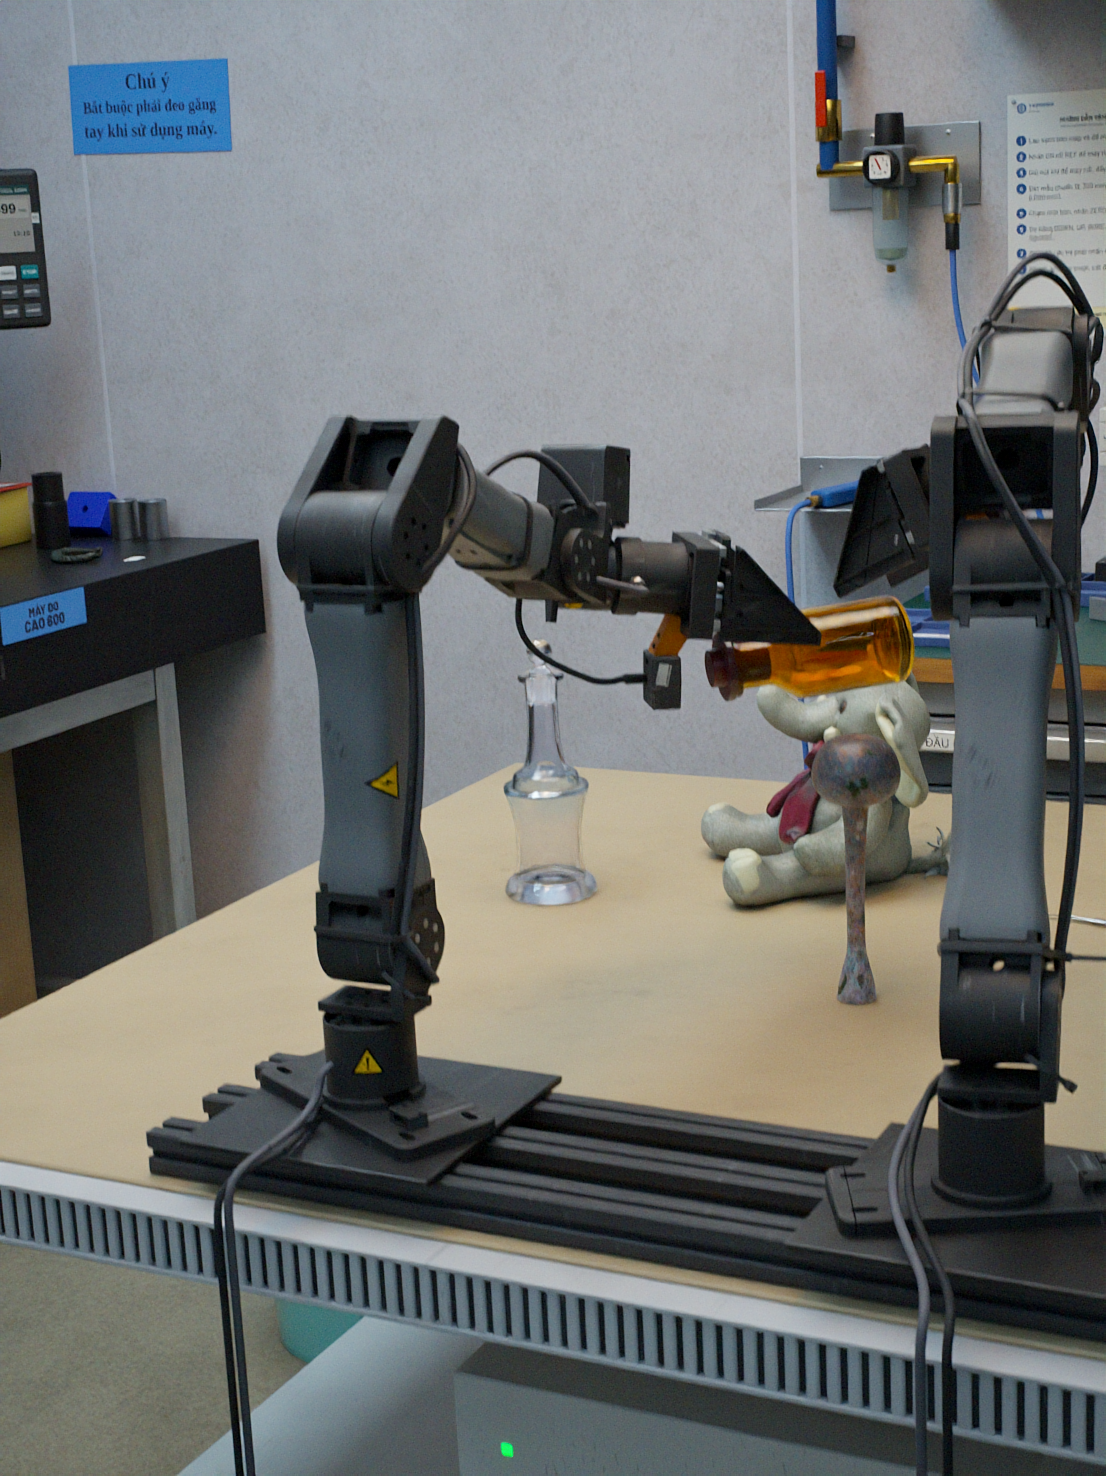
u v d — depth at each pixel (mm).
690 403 3108
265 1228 1441
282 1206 1465
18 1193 1525
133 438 3544
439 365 3271
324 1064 1579
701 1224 1339
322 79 3254
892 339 2960
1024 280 1543
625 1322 1326
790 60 2939
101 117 3437
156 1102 1650
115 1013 1842
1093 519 2894
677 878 2135
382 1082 1491
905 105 2886
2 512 3479
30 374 3607
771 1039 1714
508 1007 1811
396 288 3275
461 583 3334
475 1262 1380
